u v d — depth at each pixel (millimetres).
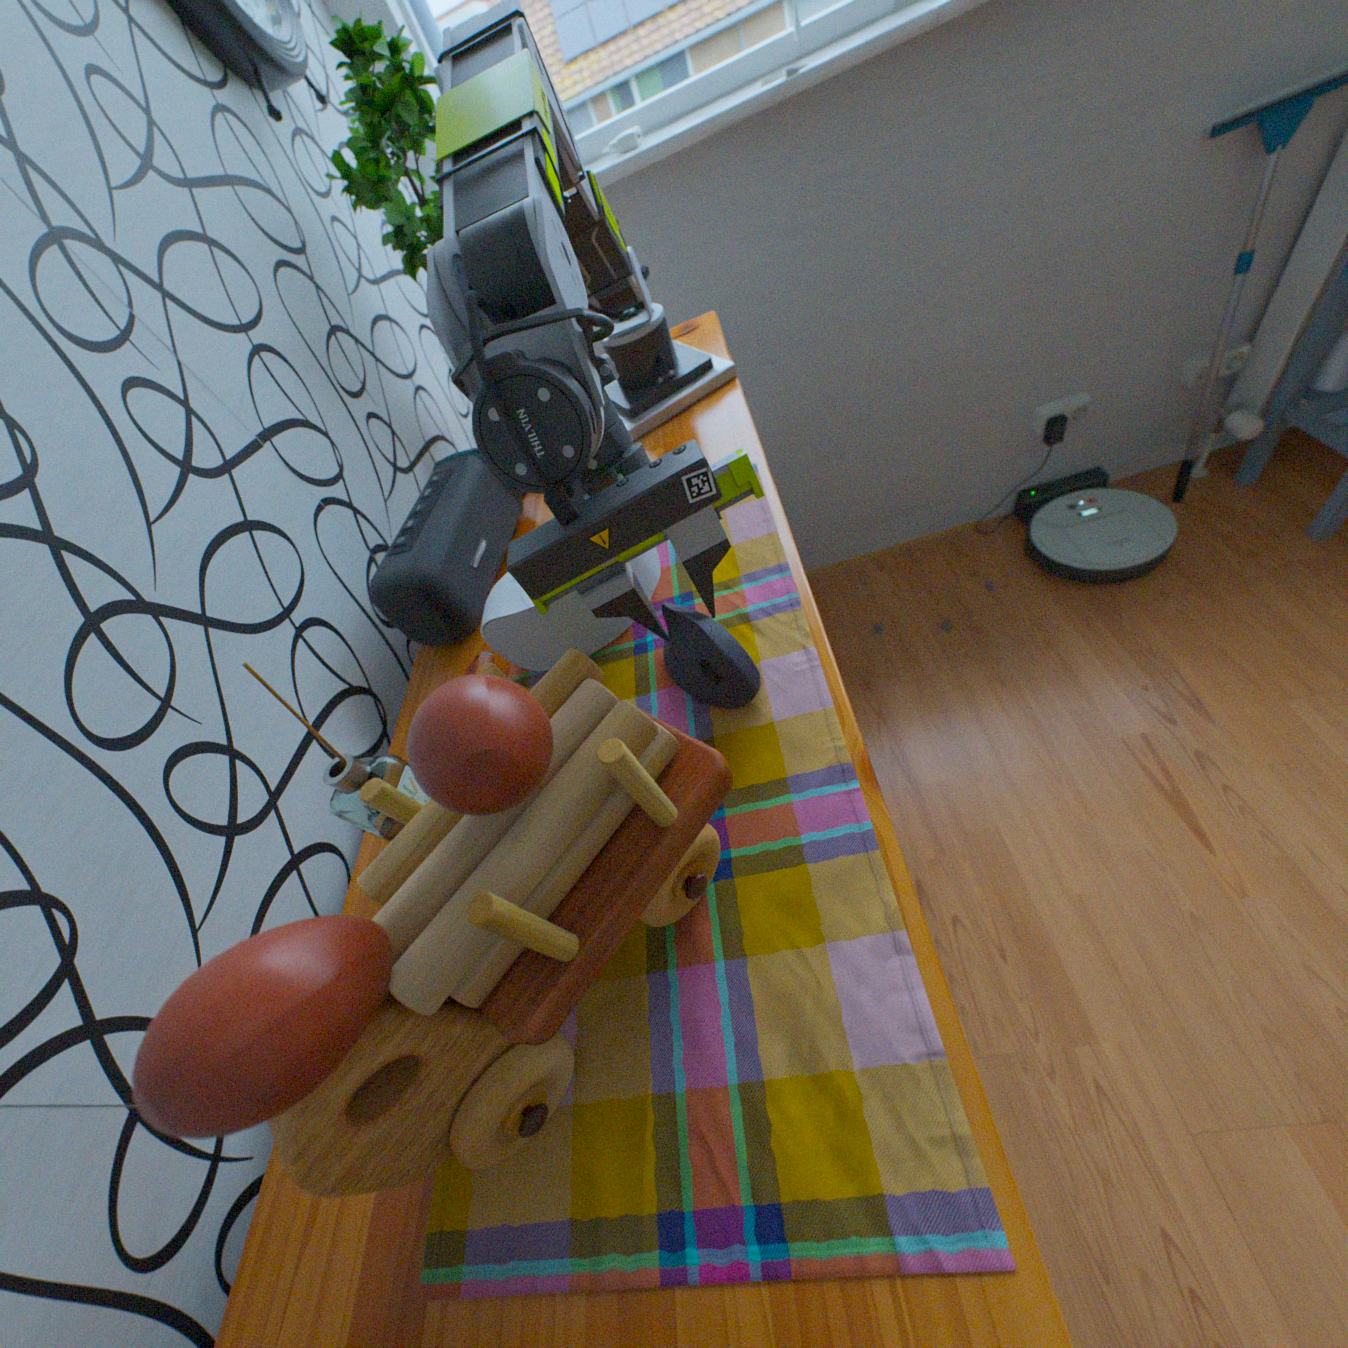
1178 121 1061
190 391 488
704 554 400
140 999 344
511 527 693
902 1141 266
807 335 1298
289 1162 212
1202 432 1582
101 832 348
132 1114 327
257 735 463
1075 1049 975
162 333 477
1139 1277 811
